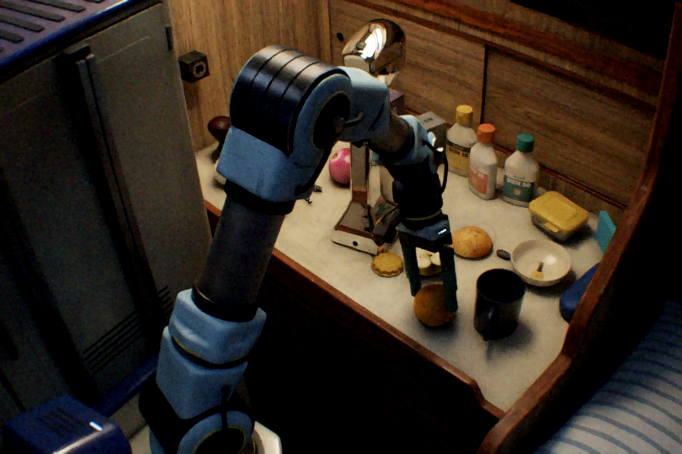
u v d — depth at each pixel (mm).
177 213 902
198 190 927
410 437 1221
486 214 1337
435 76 1468
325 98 632
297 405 1544
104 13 685
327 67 638
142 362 949
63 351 774
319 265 1242
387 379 1171
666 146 851
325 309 1177
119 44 719
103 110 703
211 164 1510
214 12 1412
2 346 723
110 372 897
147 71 767
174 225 905
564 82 1242
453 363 1054
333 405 1395
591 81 1178
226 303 714
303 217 1351
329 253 1266
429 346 1084
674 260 1325
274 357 1494
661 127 839
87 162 744
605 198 1286
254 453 865
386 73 1111
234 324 715
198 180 920
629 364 1048
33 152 675
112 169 745
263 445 889
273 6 1524
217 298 712
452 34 1372
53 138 691
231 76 1531
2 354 727
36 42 631
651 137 859
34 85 646
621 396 978
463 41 1360
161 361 769
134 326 908
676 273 1353
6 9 734
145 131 801
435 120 1416
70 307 797
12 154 653
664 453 873
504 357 1057
